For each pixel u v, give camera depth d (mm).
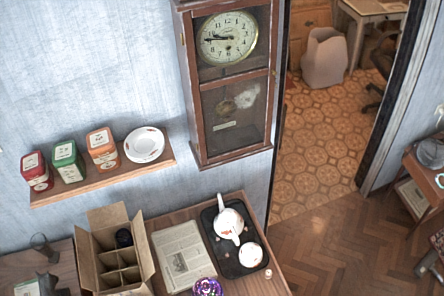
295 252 2207
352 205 2394
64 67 925
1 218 1270
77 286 1337
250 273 1372
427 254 2043
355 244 2198
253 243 1385
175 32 956
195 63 919
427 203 2107
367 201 2403
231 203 1605
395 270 2036
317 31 2990
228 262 1422
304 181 2557
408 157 1954
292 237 2279
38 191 1073
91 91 1023
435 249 2075
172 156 1152
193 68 929
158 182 1457
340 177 2556
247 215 1558
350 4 2840
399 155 2134
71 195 1082
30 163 1022
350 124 2895
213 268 1390
